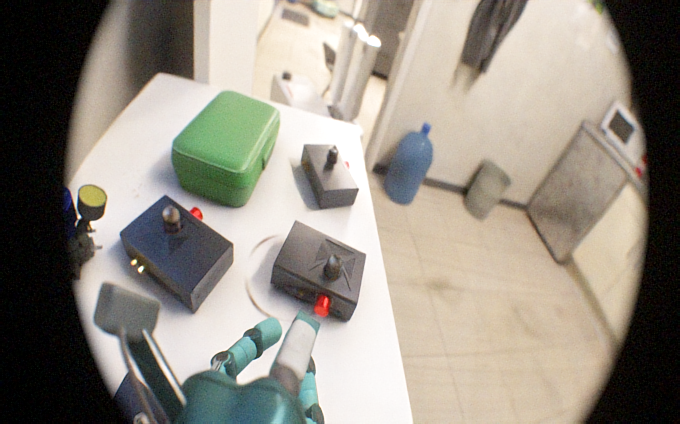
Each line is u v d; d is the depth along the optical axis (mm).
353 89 1750
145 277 309
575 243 1966
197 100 589
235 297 339
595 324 1758
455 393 1124
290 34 3588
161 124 496
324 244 391
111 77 607
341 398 305
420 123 1855
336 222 491
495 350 1346
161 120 503
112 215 340
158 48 846
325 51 2232
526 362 1354
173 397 103
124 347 86
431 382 1125
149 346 102
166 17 854
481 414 1091
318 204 496
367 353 352
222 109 467
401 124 1842
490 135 1983
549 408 1198
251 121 473
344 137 704
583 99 1878
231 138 424
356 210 532
